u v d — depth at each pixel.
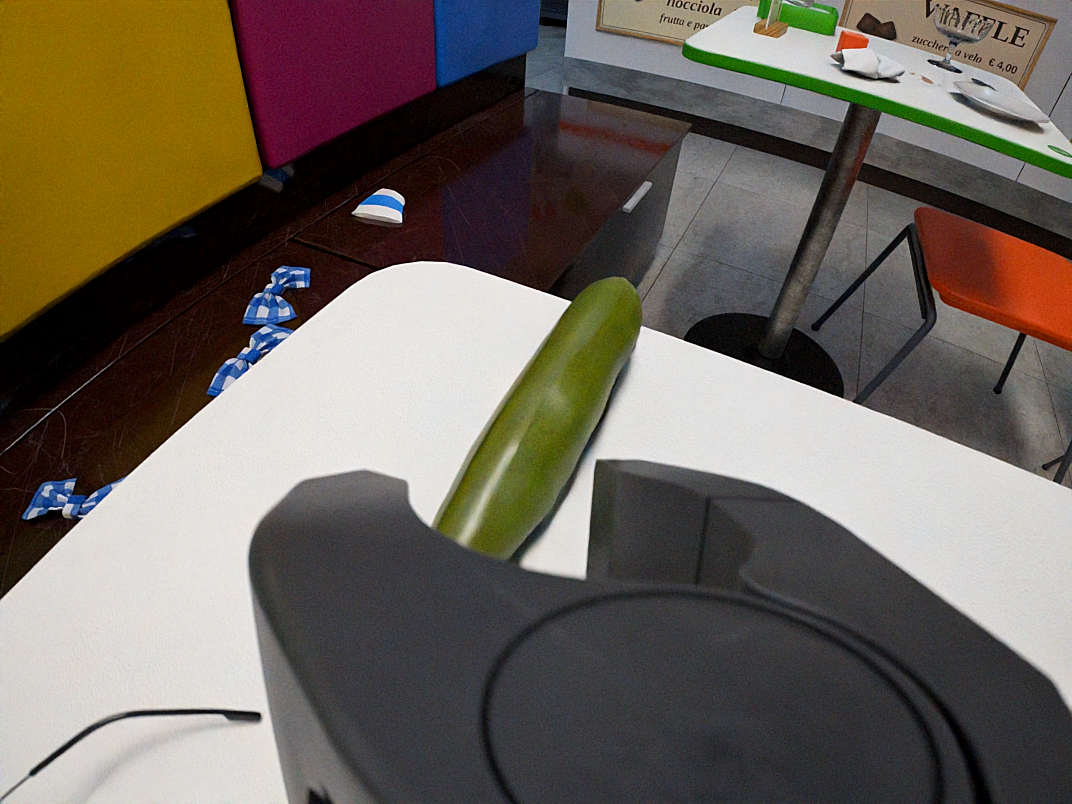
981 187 2.018
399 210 0.958
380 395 0.243
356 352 0.261
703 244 1.795
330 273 0.844
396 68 0.988
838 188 1.013
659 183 1.364
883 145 2.122
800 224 1.951
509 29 1.272
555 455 0.189
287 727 0.056
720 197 2.051
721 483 0.103
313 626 0.052
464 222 0.966
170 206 0.691
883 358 1.447
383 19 0.904
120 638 0.160
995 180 1.972
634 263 1.426
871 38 1.021
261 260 0.864
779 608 0.059
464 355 0.263
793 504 0.089
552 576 0.065
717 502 0.090
